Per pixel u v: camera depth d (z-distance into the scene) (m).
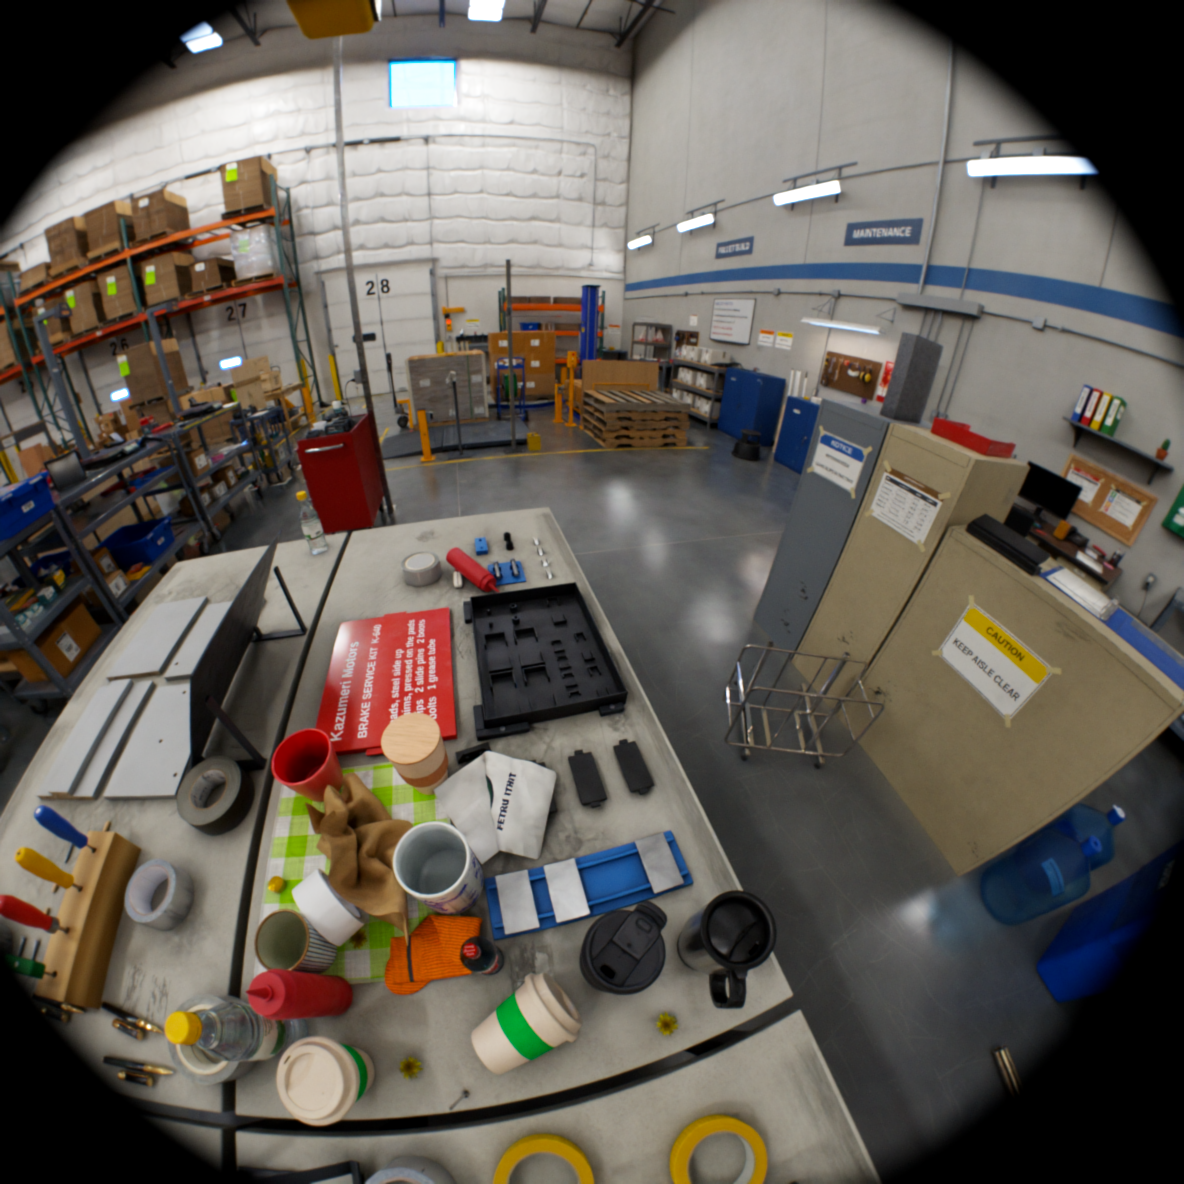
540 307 8.447
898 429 1.216
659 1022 0.355
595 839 0.565
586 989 0.392
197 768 0.541
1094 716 0.638
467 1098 0.278
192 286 5.910
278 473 4.186
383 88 5.037
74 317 4.671
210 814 0.485
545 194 7.456
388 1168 0.184
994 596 0.958
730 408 5.806
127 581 1.963
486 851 0.536
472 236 7.735
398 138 5.836
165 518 2.392
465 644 0.910
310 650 0.870
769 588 2.149
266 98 4.338
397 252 7.506
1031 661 0.839
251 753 0.586
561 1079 0.303
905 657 1.333
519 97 5.847
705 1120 0.248
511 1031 0.306
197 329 6.921
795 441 4.575
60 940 0.244
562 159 7.008
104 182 3.859
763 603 2.219
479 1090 0.287
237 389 4.838
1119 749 0.556
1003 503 1.160
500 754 0.631
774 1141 0.220
